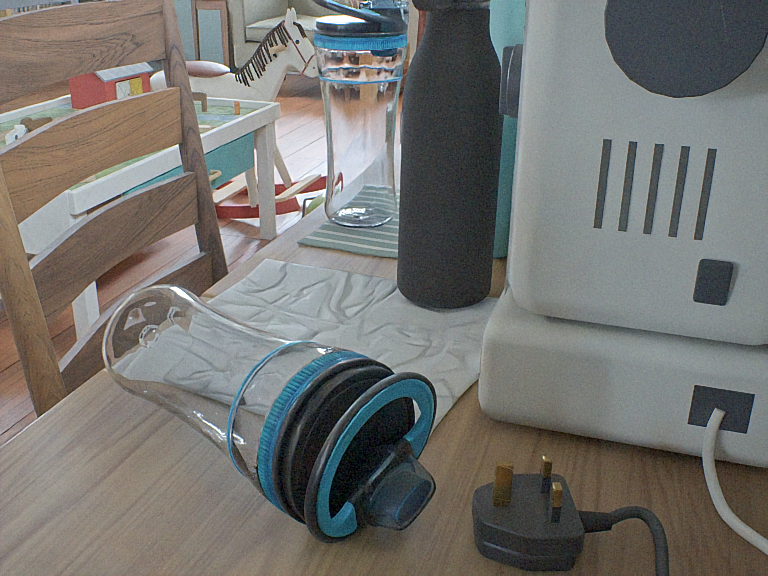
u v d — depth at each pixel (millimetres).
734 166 399
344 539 410
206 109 2808
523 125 431
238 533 413
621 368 455
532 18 409
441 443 486
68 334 2290
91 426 497
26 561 392
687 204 412
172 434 491
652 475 459
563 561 386
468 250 627
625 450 481
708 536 413
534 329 468
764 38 352
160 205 1029
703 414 449
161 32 1019
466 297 641
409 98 603
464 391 535
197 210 1101
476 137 596
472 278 638
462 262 629
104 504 431
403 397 419
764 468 466
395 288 687
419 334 611
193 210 1093
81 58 902
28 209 799
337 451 360
